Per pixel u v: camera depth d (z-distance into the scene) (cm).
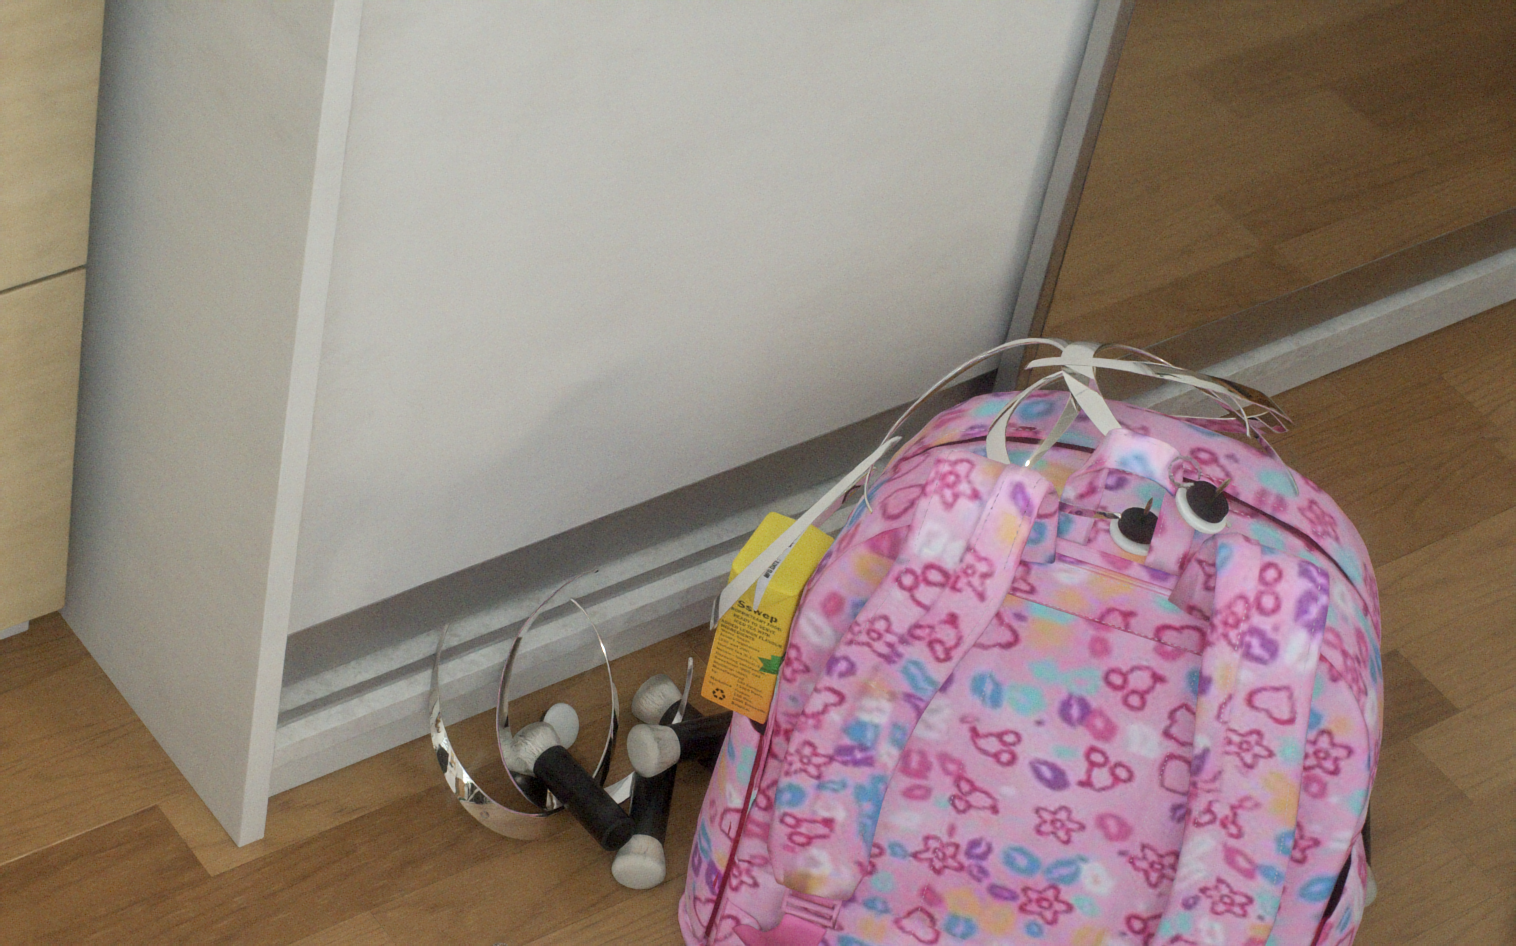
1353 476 273.5
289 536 214.2
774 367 239.2
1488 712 257.8
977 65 231.8
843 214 233.2
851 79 225.0
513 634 236.2
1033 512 191.4
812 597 205.9
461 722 241.3
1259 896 203.6
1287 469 207.7
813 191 229.8
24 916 223.9
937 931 219.3
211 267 209.2
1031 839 212.2
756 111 221.5
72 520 235.9
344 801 234.8
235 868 229.3
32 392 219.7
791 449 246.1
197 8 201.2
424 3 198.5
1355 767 202.7
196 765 231.8
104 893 226.2
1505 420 281.2
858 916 219.9
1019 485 191.5
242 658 221.6
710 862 223.3
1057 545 198.8
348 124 195.4
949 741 209.3
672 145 218.7
